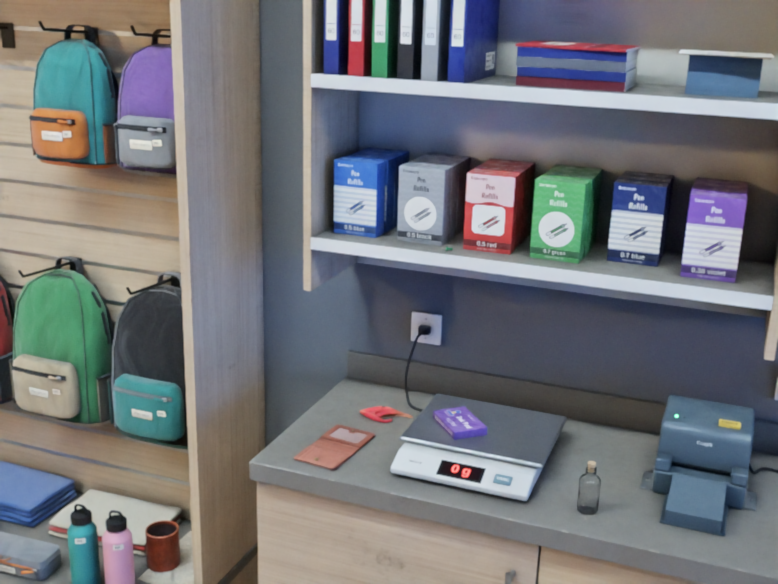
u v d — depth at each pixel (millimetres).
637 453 2043
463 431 1965
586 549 1736
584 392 2173
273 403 2521
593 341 2154
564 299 2151
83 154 2285
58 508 2718
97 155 2304
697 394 2101
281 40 2226
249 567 2570
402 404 2248
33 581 2399
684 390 2109
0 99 2519
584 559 1761
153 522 2476
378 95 2161
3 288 2627
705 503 1778
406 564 1909
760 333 2015
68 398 2490
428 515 1839
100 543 2547
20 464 2871
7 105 2515
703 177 1955
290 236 2362
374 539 1921
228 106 2147
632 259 1910
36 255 2622
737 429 1846
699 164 1951
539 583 1810
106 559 2308
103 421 2552
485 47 1942
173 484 2673
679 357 2093
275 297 2427
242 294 2326
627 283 1815
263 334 2460
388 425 2140
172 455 2645
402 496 1849
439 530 1858
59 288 2494
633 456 2030
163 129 2166
